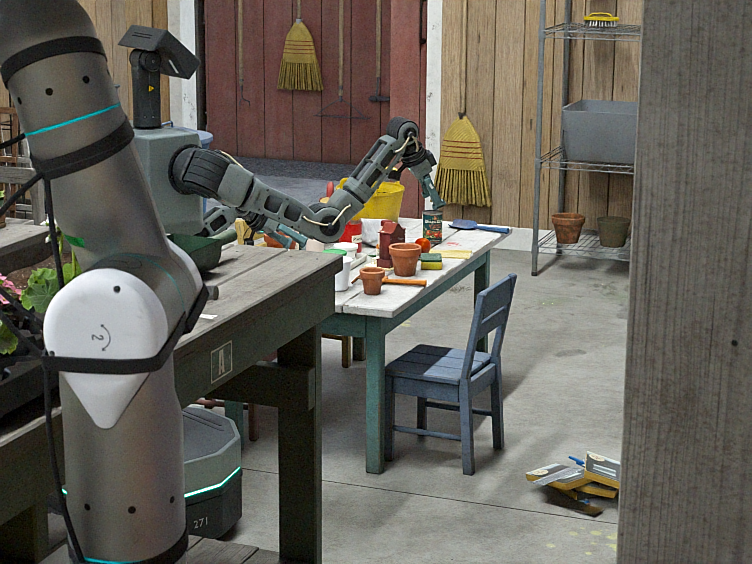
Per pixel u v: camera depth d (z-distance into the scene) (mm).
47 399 1557
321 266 3214
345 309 4389
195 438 4061
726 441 1599
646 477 1639
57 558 1905
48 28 1564
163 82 7873
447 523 4193
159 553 1619
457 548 4034
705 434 1605
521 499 4362
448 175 7344
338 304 4396
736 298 1561
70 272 2524
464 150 7280
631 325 1607
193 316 1650
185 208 3876
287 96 9725
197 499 3927
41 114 1579
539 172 6785
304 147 9763
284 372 3294
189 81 7901
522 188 7319
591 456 4407
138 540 1603
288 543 3432
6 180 6074
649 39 1534
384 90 9485
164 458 1601
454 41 7275
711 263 1562
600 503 4337
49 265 3407
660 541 1649
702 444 1608
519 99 7226
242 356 2917
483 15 7197
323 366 5570
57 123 1578
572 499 4349
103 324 1531
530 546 4049
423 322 6147
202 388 2772
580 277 6880
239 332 2895
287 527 3423
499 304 4546
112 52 7488
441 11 7258
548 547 4044
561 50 7103
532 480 4416
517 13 7138
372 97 9489
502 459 4668
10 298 1684
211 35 9818
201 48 9972
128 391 1551
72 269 2522
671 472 1627
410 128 3946
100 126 1590
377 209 5332
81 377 1548
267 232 4389
